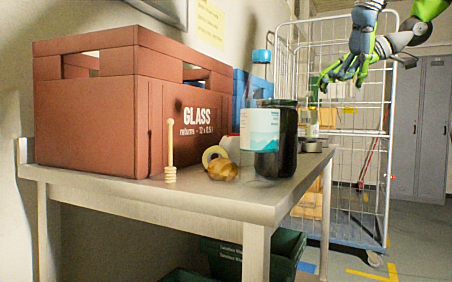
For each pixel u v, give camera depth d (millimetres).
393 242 2256
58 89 560
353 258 1980
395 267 1868
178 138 585
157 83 515
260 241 394
